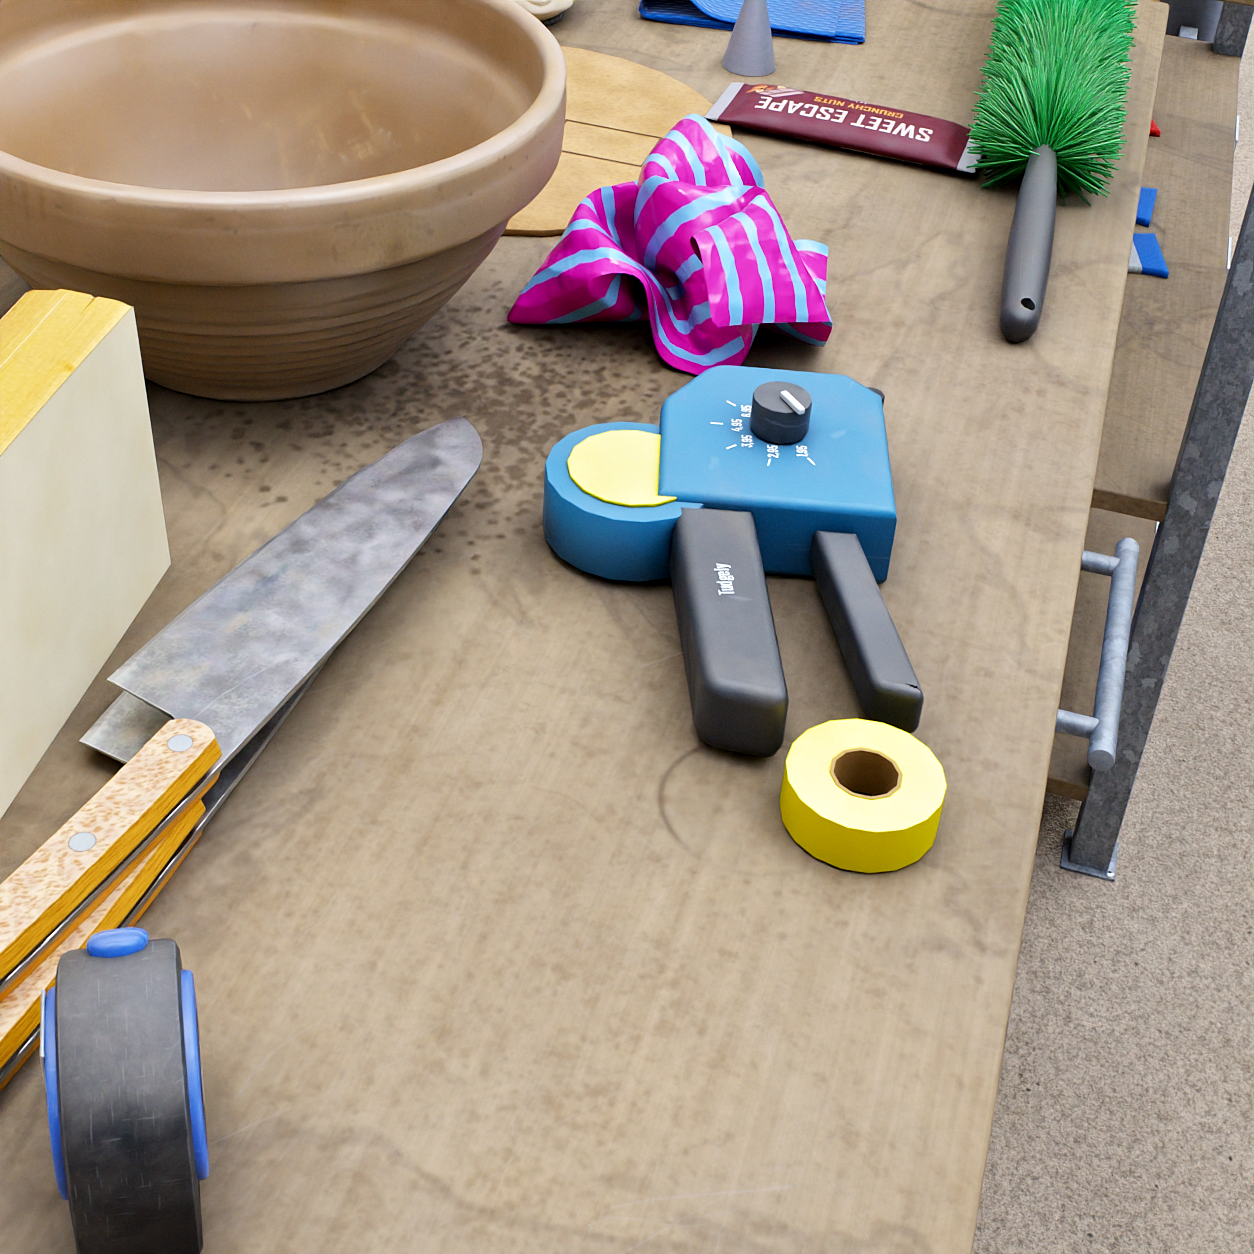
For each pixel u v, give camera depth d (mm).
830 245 986
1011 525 790
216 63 914
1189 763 2009
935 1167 531
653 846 625
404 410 829
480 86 881
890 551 738
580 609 724
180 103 910
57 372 623
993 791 658
